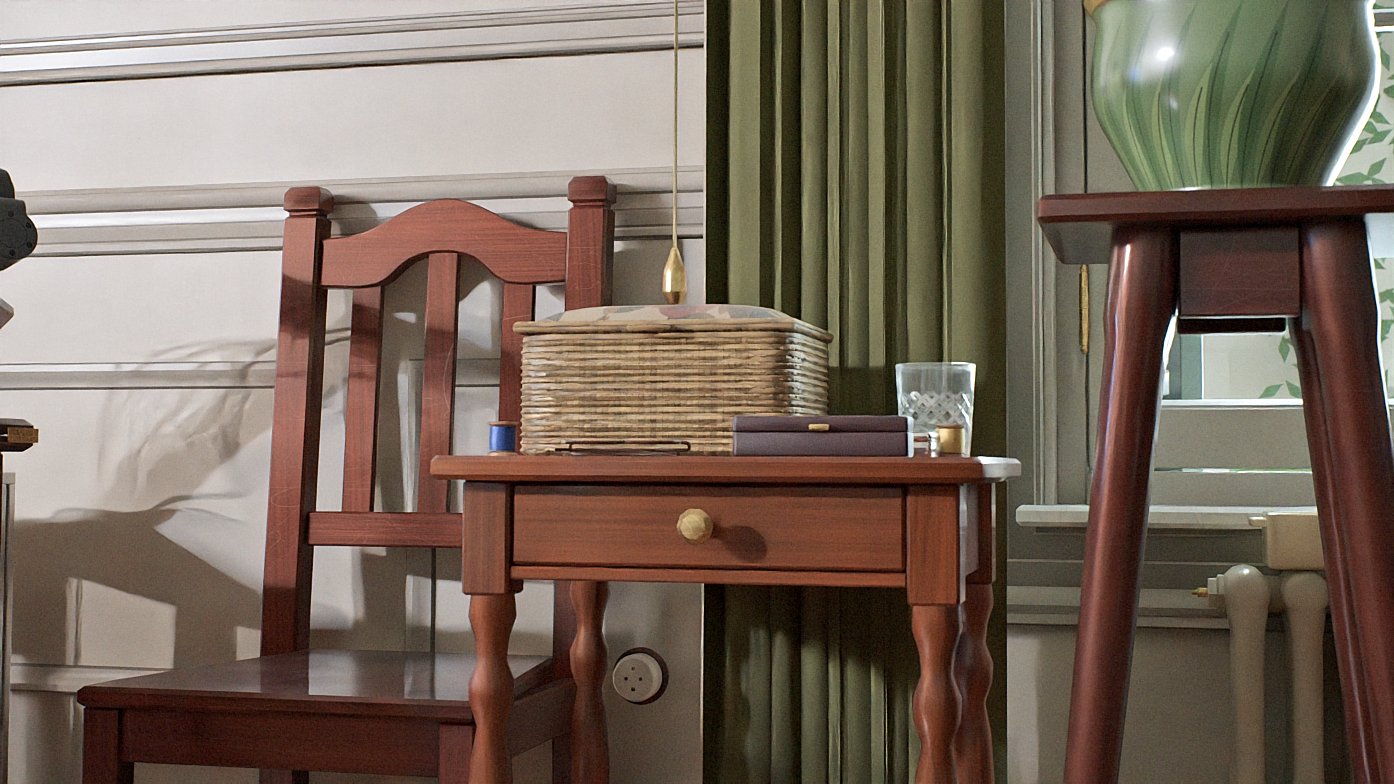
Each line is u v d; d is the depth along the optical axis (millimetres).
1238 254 1357
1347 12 1375
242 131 2466
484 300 2364
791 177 1978
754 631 1953
